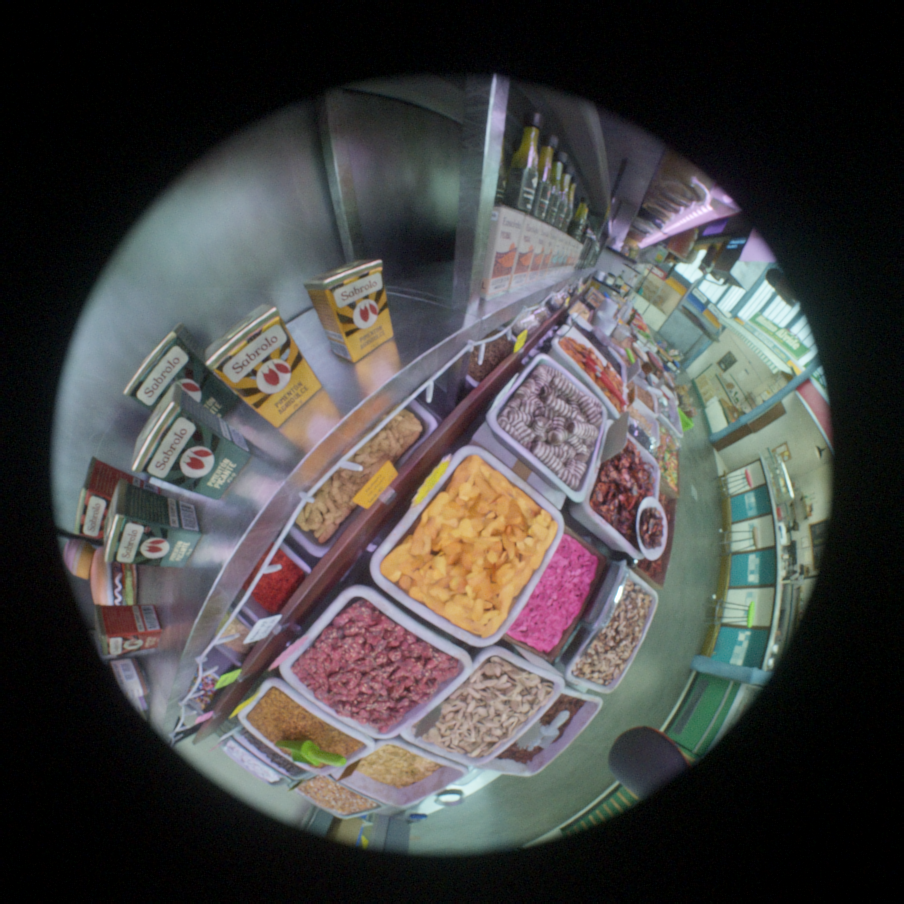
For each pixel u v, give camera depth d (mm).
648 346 1140
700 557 1047
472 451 362
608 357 585
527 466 397
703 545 1103
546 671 253
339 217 139
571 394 333
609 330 606
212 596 77
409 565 285
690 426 864
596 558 394
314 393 153
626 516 330
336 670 200
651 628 848
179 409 53
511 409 352
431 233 284
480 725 191
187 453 68
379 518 320
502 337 549
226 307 128
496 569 308
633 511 335
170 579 65
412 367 174
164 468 52
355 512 303
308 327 212
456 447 458
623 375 598
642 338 1138
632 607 332
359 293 118
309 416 143
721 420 1637
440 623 259
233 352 70
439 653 238
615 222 540
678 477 529
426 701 195
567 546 405
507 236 154
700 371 2685
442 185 174
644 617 324
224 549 93
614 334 819
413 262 327
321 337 195
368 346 168
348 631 226
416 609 263
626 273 1598
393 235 237
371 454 341
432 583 281
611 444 363
